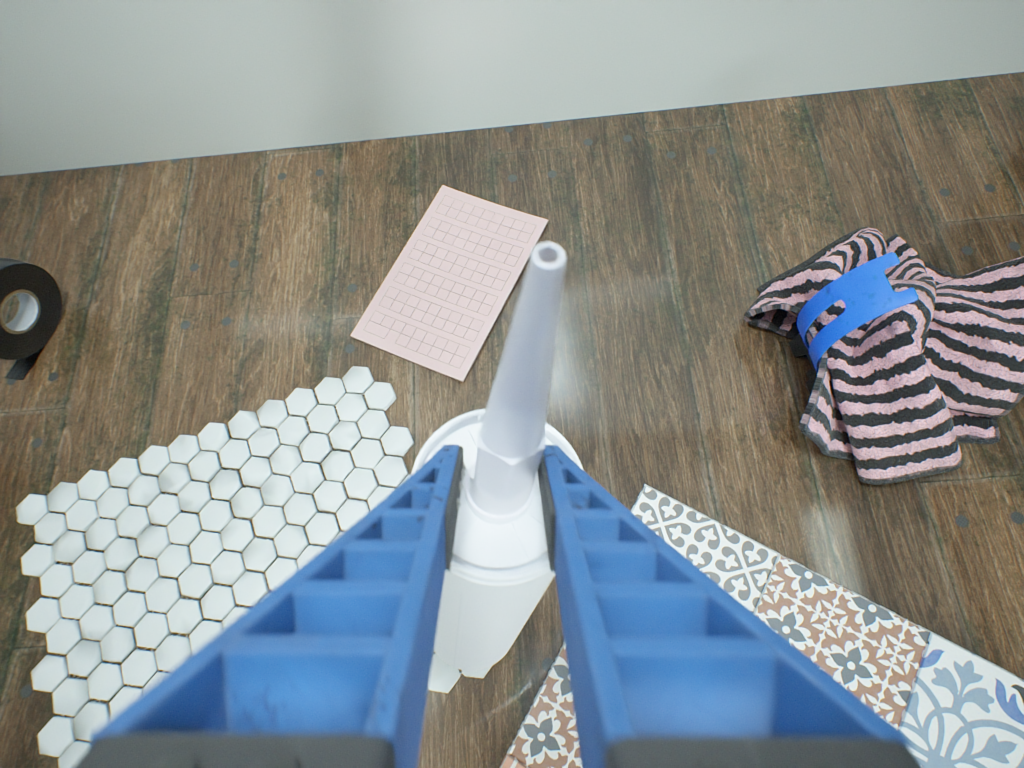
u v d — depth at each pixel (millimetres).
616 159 640
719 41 594
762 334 555
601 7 559
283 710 88
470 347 567
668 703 87
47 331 606
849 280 444
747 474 510
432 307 587
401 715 76
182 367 588
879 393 478
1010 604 460
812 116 641
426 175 651
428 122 659
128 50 574
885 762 67
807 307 474
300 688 87
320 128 659
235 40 570
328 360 579
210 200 661
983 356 476
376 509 133
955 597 464
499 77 616
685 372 547
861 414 476
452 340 572
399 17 558
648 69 616
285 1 541
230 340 595
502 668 470
